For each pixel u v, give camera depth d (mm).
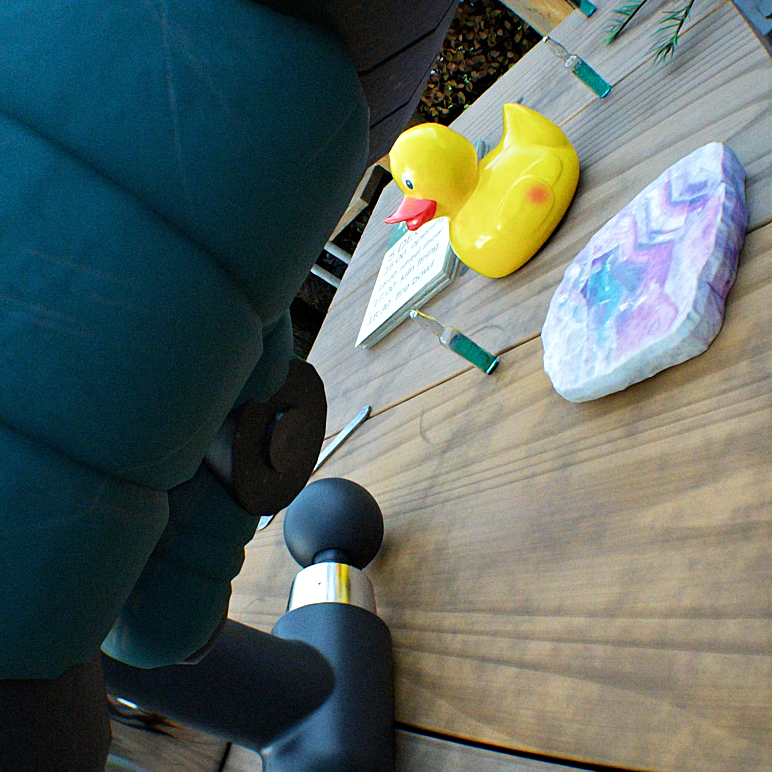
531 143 360
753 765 141
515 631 237
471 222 367
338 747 227
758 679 152
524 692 218
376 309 531
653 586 196
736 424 199
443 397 382
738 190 240
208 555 58
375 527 333
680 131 305
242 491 59
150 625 56
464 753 225
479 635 253
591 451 252
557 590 230
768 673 151
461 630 263
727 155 243
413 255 521
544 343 287
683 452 213
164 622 56
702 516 193
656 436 227
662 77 346
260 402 59
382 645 274
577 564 229
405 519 348
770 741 141
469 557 284
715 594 176
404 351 468
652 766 164
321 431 69
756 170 245
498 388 335
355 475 432
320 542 322
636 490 222
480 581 270
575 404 275
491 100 601
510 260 367
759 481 182
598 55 439
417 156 353
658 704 173
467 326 402
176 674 220
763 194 236
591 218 339
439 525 318
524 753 216
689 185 251
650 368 235
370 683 254
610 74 407
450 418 362
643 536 210
